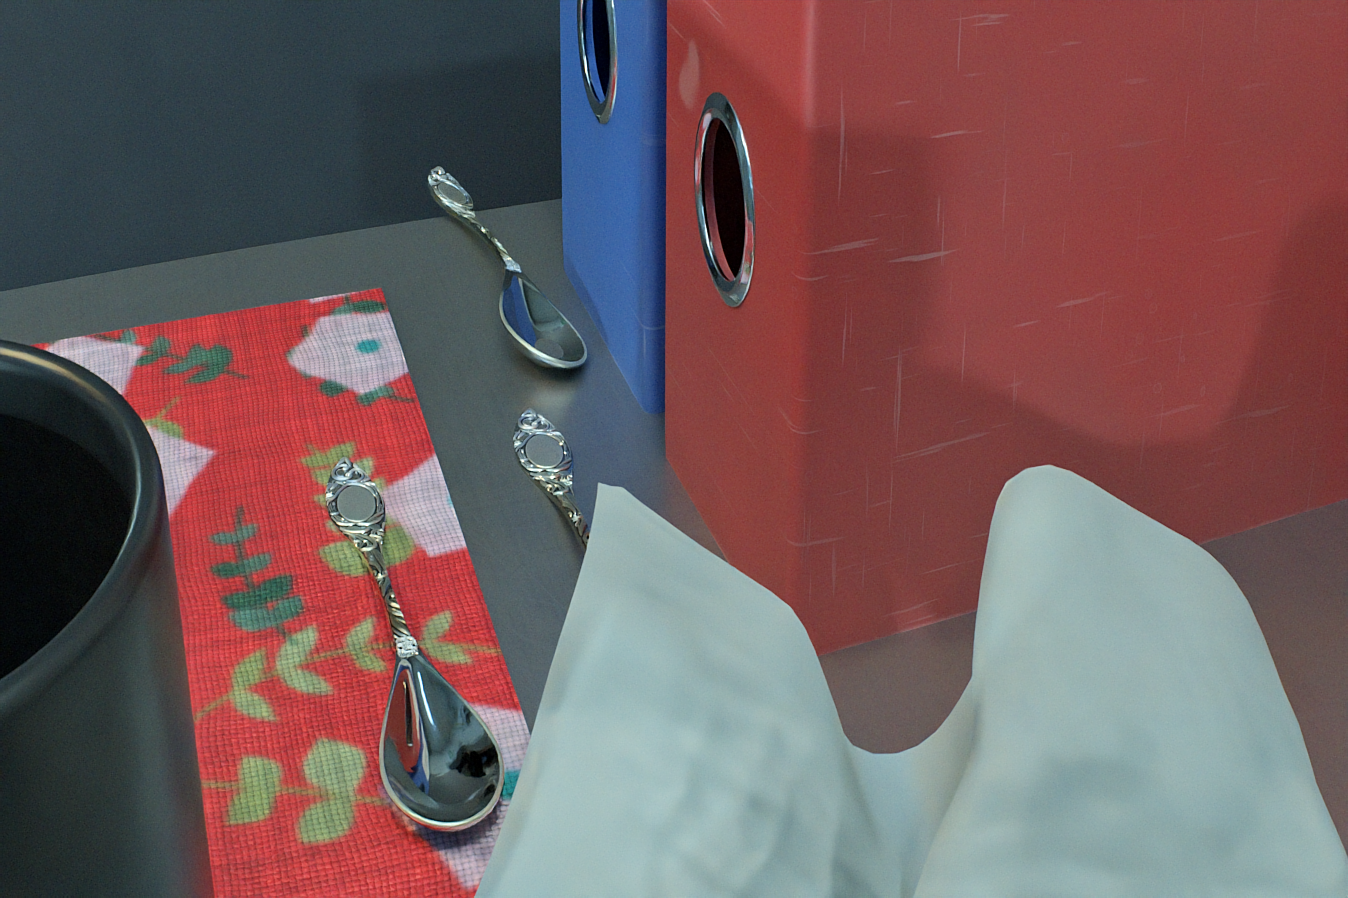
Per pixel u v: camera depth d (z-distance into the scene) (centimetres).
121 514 23.4
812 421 36.0
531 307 49.4
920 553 38.1
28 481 24.7
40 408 24.1
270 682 36.7
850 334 35.7
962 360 36.9
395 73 76.0
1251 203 38.5
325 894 31.9
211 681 36.7
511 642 38.2
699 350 40.8
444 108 77.2
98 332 49.0
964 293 36.4
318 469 43.1
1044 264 36.9
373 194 77.4
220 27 72.9
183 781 22.1
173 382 46.4
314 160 76.1
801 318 35.3
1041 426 38.2
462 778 34.3
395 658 36.1
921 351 36.4
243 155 75.0
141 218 74.4
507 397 46.2
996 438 37.8
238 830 33.2
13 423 24.4
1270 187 38.6
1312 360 40.7
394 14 75.1
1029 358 37.5
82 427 23.7
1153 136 37.0
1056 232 36.8
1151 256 37.9
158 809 21.3
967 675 37.4
